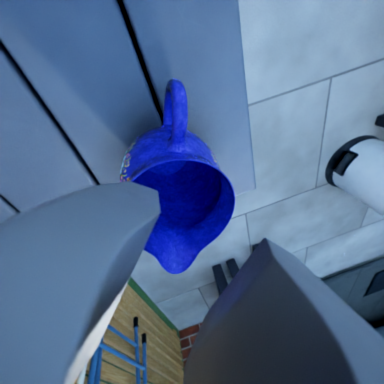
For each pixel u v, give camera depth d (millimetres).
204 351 80
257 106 820
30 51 175
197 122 244
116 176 260
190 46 199
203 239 190
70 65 187
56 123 218
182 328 1846
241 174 304
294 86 808
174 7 180
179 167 269
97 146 233
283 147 964
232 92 233
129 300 1134
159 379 1157
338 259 1771
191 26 191
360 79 855
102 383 724
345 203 1329
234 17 194
